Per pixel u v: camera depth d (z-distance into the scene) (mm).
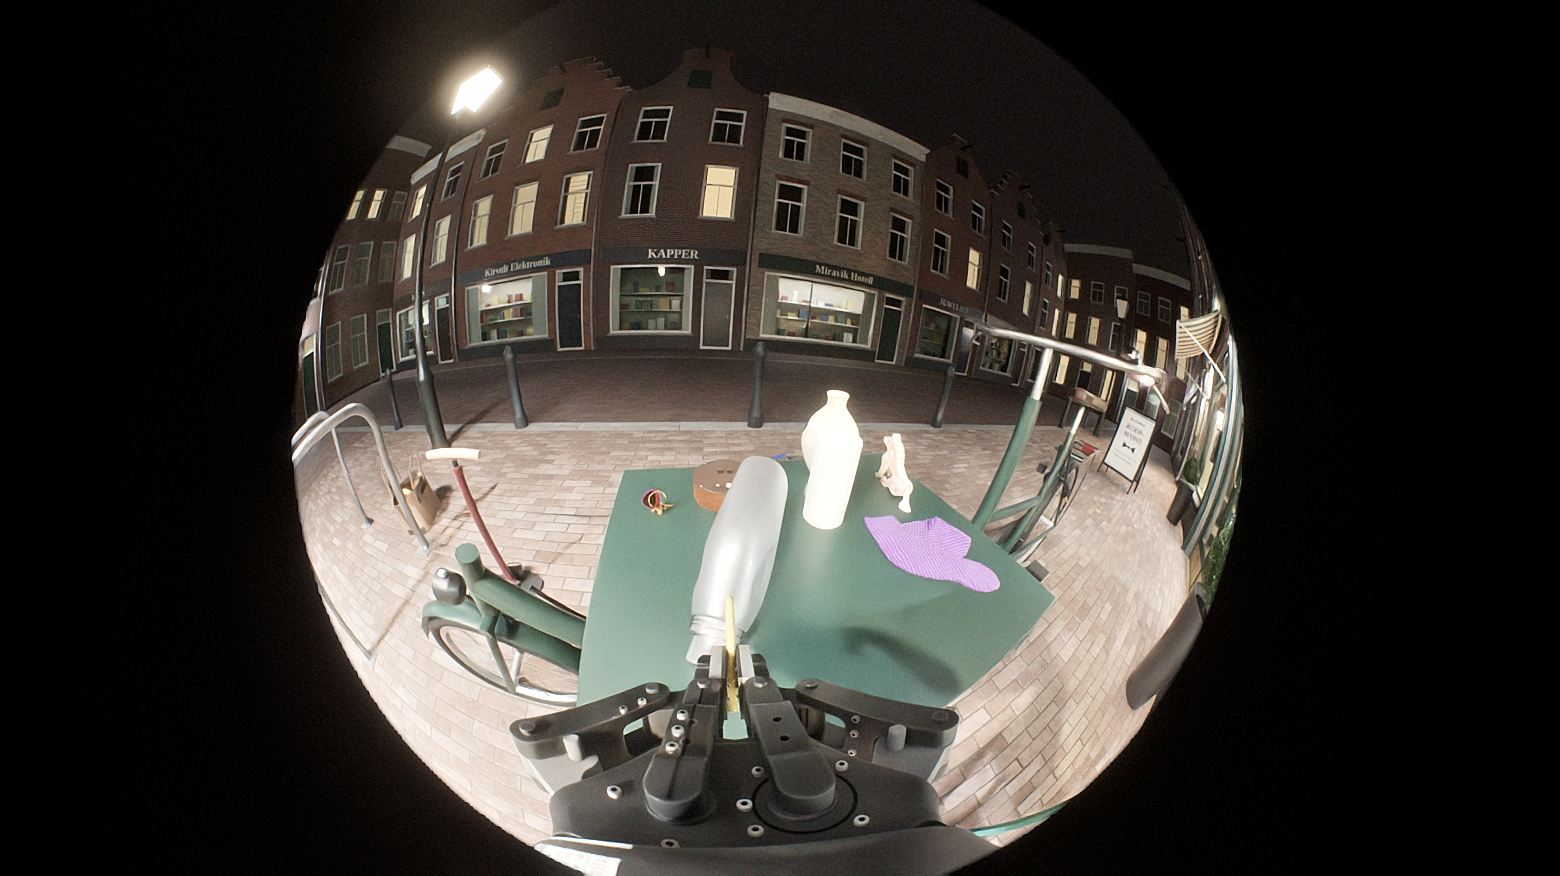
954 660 216
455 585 236
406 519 643
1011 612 259
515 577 767
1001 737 346
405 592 418
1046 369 423
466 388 3211
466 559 226
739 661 99
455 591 231
